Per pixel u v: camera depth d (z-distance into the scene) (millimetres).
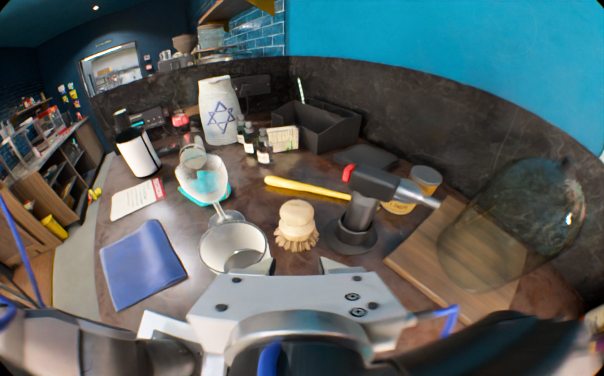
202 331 71
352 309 82
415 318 82
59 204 1051
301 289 105
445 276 234
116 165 499
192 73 535
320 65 578
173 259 264
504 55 181
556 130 161
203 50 767
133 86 441
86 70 1531
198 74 549
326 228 332
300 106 617
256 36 785
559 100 134
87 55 1270
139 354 79
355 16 375
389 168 474
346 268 140
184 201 381
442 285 223
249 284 110
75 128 1499
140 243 283
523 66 163
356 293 98
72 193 1520
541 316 126
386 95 457
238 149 549
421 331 183
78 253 1068
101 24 1041
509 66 188
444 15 215
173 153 542
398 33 329
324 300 93
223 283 108
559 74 106
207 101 468
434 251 272
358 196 240
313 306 87
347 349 53
